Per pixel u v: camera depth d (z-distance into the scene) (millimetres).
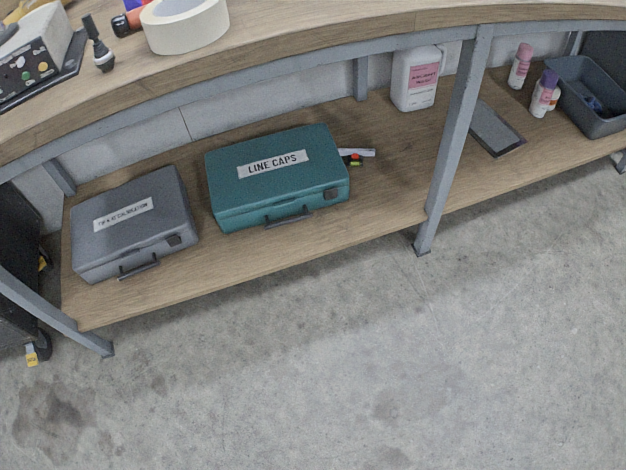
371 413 1064
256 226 1151
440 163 955
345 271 1306
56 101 438
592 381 1033
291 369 1146
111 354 1171
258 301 1266
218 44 462
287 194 1074
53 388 1107
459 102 772
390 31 513
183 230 1054
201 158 1304
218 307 1260
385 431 1033
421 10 495
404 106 1345
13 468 928
